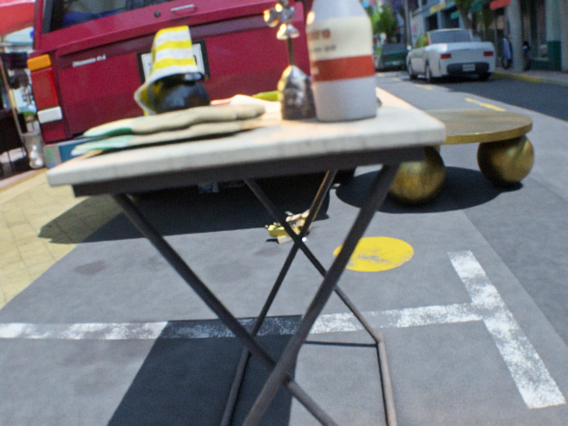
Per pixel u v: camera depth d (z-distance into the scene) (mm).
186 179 517
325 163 494
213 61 2010
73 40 2043
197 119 541
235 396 1099
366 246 1912
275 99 971
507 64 12519
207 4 1935
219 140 526
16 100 12258
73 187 536
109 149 615
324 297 579
